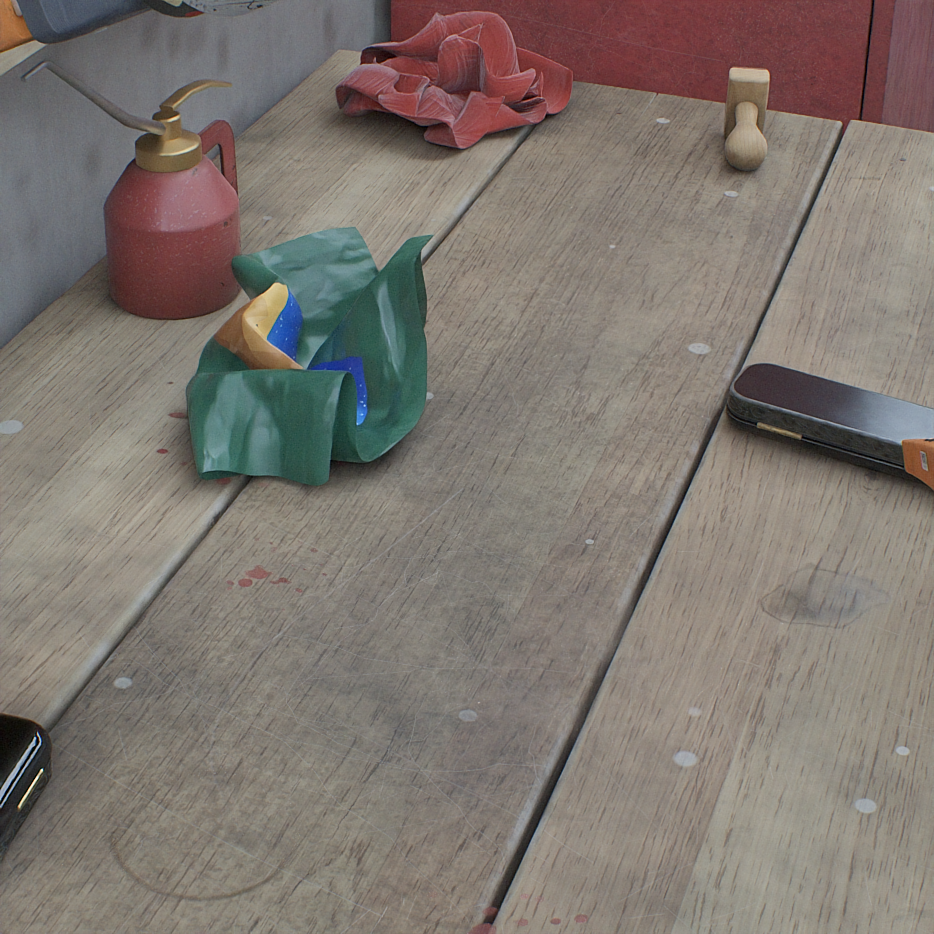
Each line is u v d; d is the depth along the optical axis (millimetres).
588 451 1100
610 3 1682
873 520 1046
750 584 994
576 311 1242
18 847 819
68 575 989
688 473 1091
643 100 1551
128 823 835
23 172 1220
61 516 1035
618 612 974
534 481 1073
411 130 1488
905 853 827
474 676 928
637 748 885
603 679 934
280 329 1137
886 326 1235
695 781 866
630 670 933
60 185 1271
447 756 878
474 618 966
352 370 1124
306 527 1031
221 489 1060
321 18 1651
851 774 871
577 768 873
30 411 1126
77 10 702
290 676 925
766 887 809
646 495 1063
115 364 1174
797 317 1242
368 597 979
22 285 1248
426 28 1499
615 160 1447
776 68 1663
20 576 988
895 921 792
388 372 1113
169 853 820
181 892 800
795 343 1212
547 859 823
